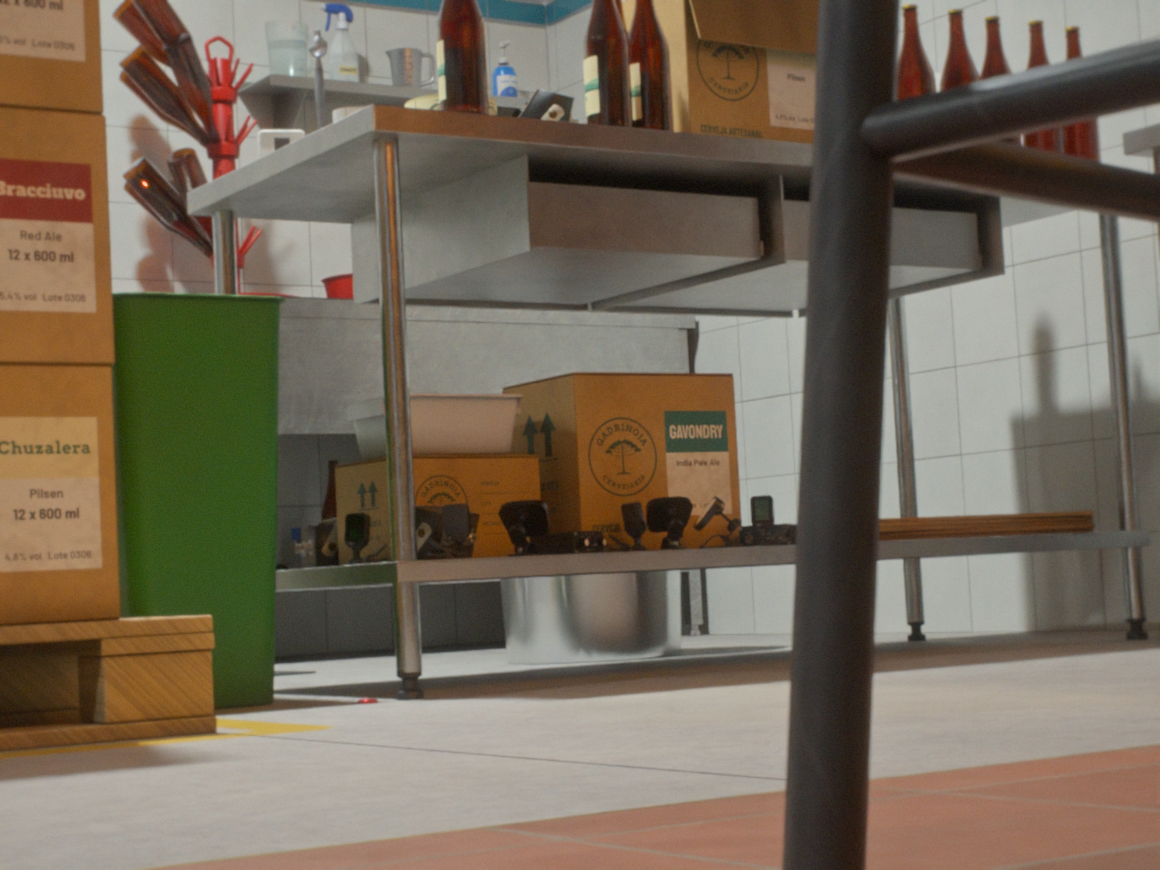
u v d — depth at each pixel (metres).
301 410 4.915
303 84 5.509
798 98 3.632
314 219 3.703
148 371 2.985
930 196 3.786
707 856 1.174
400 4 5.943
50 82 2.498
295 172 3.284
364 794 1.638
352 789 1.685
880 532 3.569
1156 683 2.528
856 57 0.552
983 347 4.668
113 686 2.433
